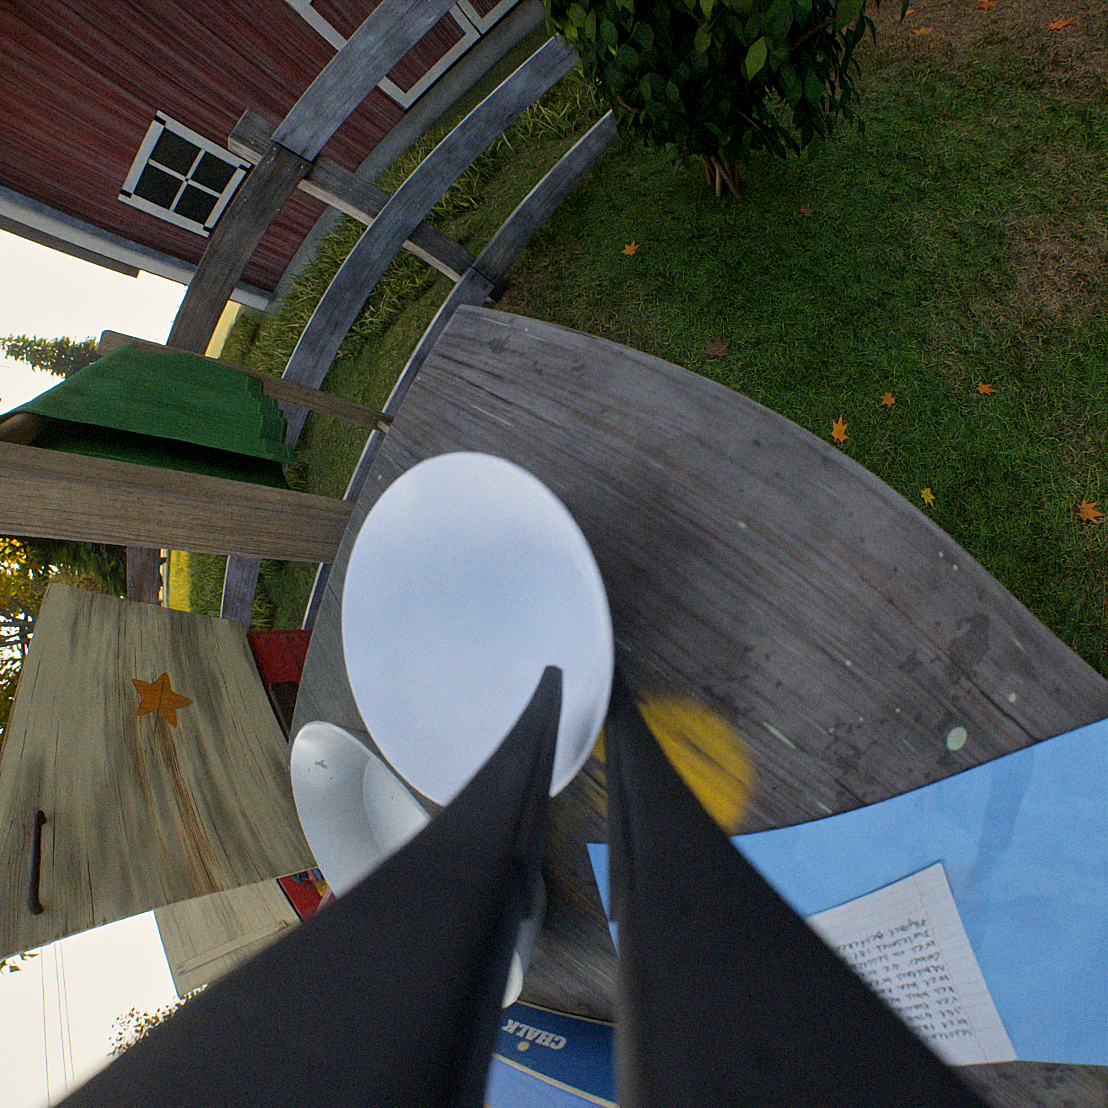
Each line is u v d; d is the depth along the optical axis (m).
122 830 0.233
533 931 0.107
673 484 0.127
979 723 0.058
